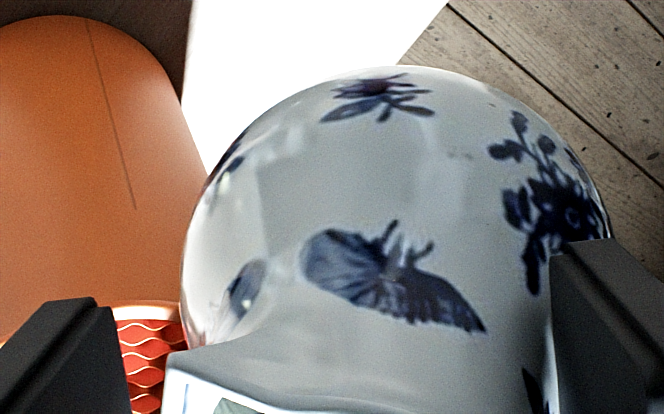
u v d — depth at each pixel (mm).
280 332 98
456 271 108
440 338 99
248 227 119
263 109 485
